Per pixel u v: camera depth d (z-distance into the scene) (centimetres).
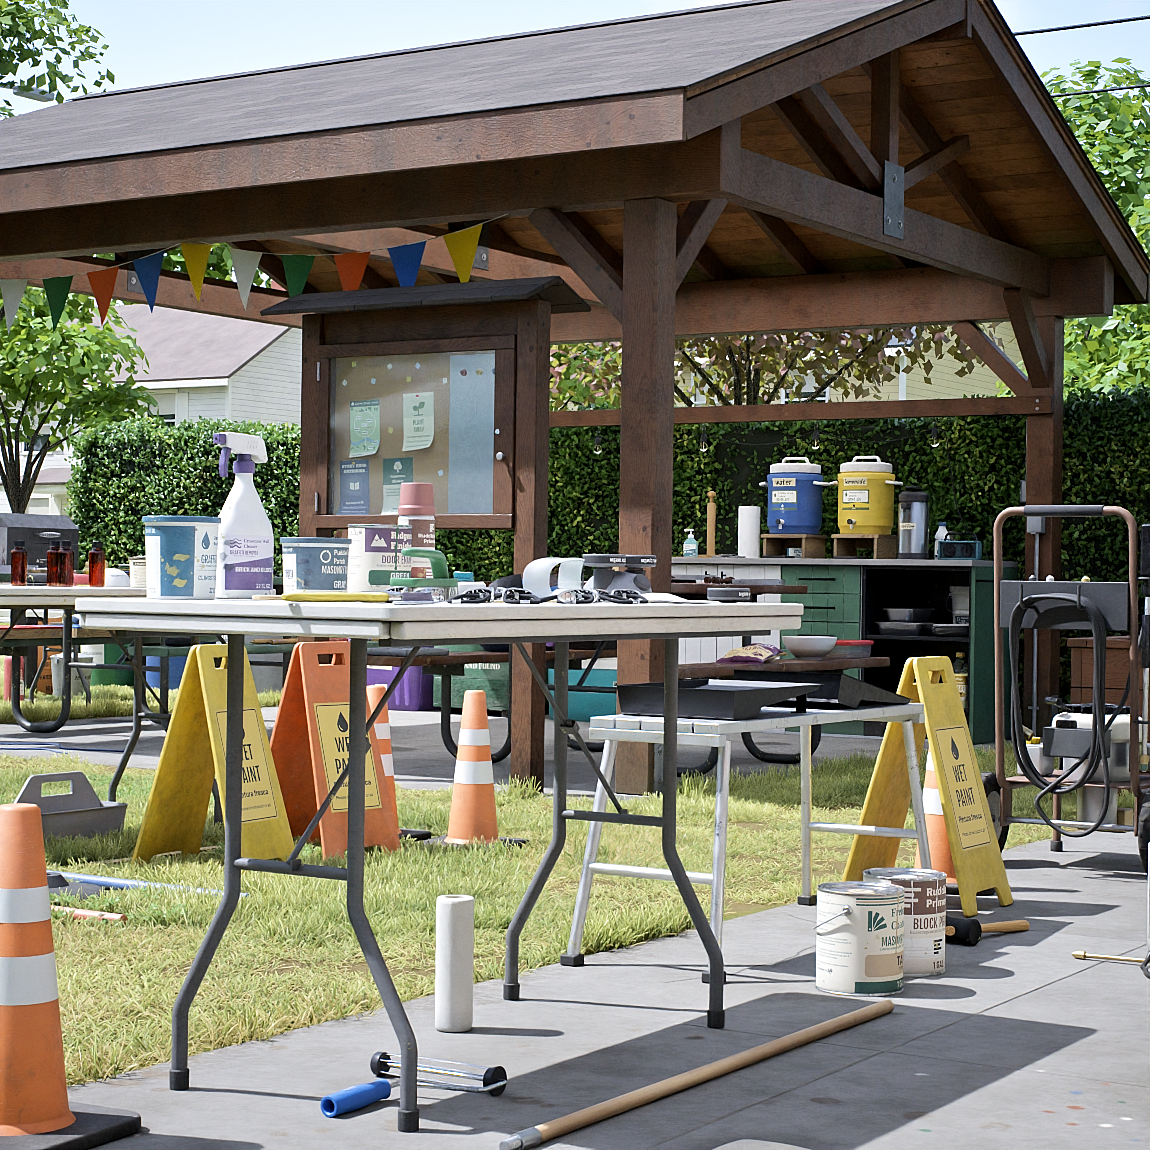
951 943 486.0
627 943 474.8
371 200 845.0
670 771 395.7
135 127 962.0
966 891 525.0
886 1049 374.8
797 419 1178.2
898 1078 353.0
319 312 870.9
